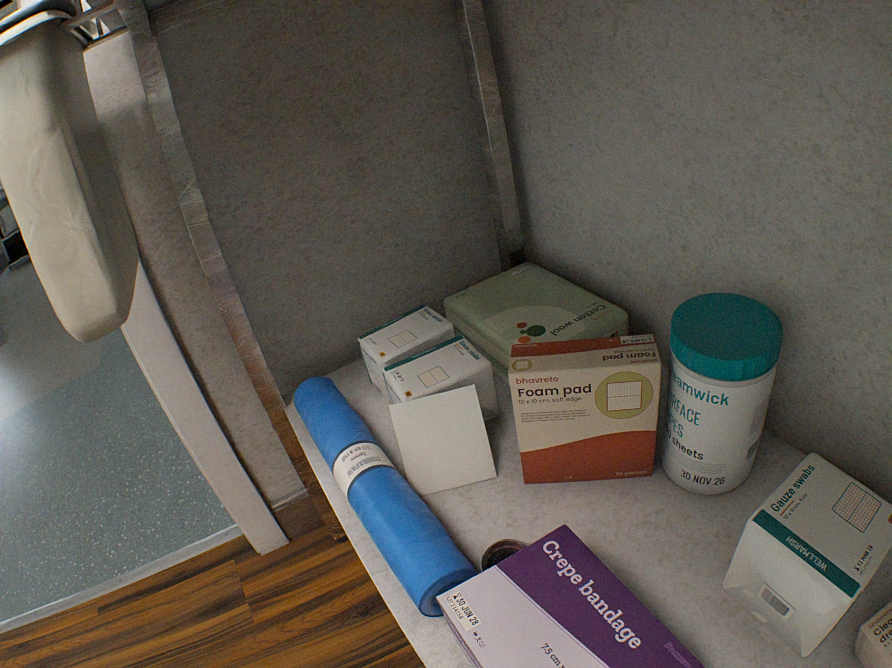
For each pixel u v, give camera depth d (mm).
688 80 449
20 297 2843
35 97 266
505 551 445
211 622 756
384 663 671
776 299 466
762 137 404
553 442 500
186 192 553
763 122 395
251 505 824
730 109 422
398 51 670
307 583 816
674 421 462
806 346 448
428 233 810
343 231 741
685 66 443
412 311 719
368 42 644
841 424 429
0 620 720
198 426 726
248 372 681
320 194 703
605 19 501
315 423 606
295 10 578
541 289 723
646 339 463
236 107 598
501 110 712
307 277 741
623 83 529
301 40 601
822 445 461
